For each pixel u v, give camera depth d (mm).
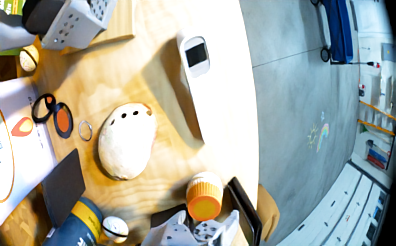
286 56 1206
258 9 1114
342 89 1329
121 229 225
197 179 211
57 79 200
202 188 196
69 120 209
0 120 87
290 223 1769
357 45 1146
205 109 190
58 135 218
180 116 221
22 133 134
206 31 200
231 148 236
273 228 1000
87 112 214
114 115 200
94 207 235
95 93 209
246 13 1123
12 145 107
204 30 200
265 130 1344
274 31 1155
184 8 192
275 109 1308
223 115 224
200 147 232
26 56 147
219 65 210
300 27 1141
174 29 198
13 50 134
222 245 94
